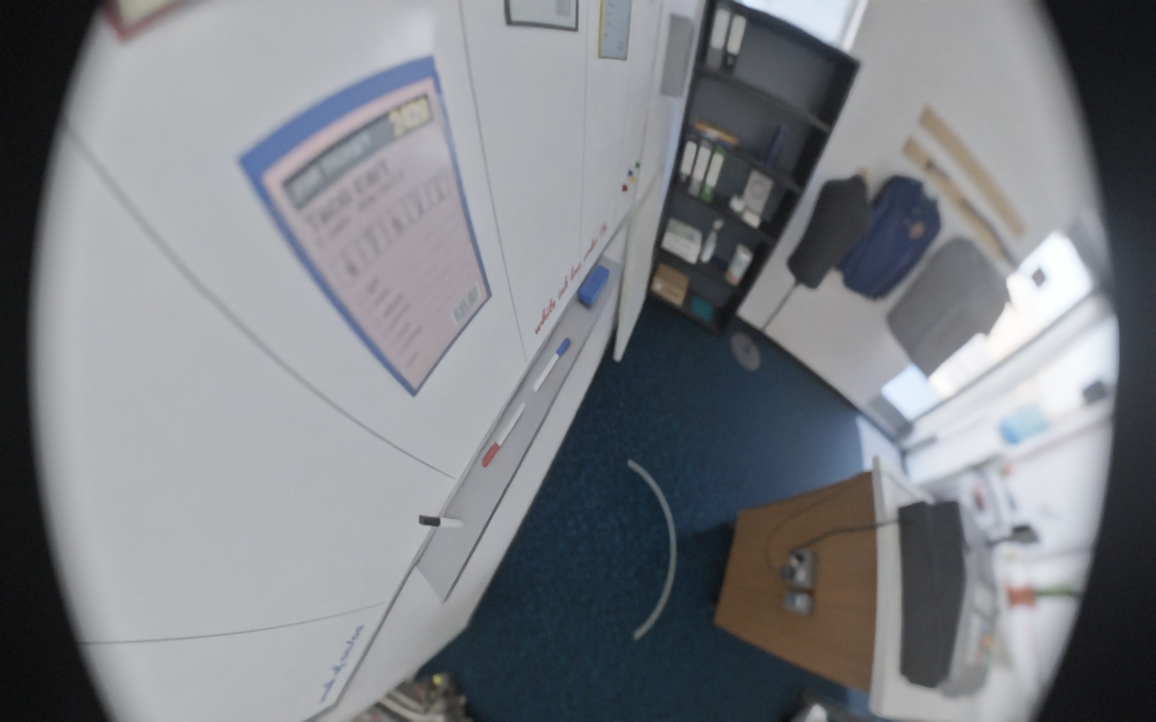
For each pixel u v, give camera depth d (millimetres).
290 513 106
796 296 1347
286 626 89
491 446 425
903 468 961
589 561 1040
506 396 461
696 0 683
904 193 446
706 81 923
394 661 318
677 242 1491
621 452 1327
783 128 714
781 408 1420
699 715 589
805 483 1122
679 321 1823
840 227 708
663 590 946
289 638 90
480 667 744
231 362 58
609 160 503
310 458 124
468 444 382
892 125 392
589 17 228
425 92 123
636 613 900
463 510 371
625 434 1380
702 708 606
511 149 237
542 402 481
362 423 174
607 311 1208
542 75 220
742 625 614
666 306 1900
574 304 615
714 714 576
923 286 516
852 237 686
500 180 244
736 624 646
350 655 179
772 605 534
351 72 75
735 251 1451
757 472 1209
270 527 87
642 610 905
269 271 73
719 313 1778
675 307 1792
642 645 816
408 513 272
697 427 1388
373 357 171
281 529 97
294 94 53
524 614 900
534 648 817
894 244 595
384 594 246
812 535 512
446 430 311
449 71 133
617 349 1558
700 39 670
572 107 299
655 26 413
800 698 482
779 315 1531
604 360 1636
